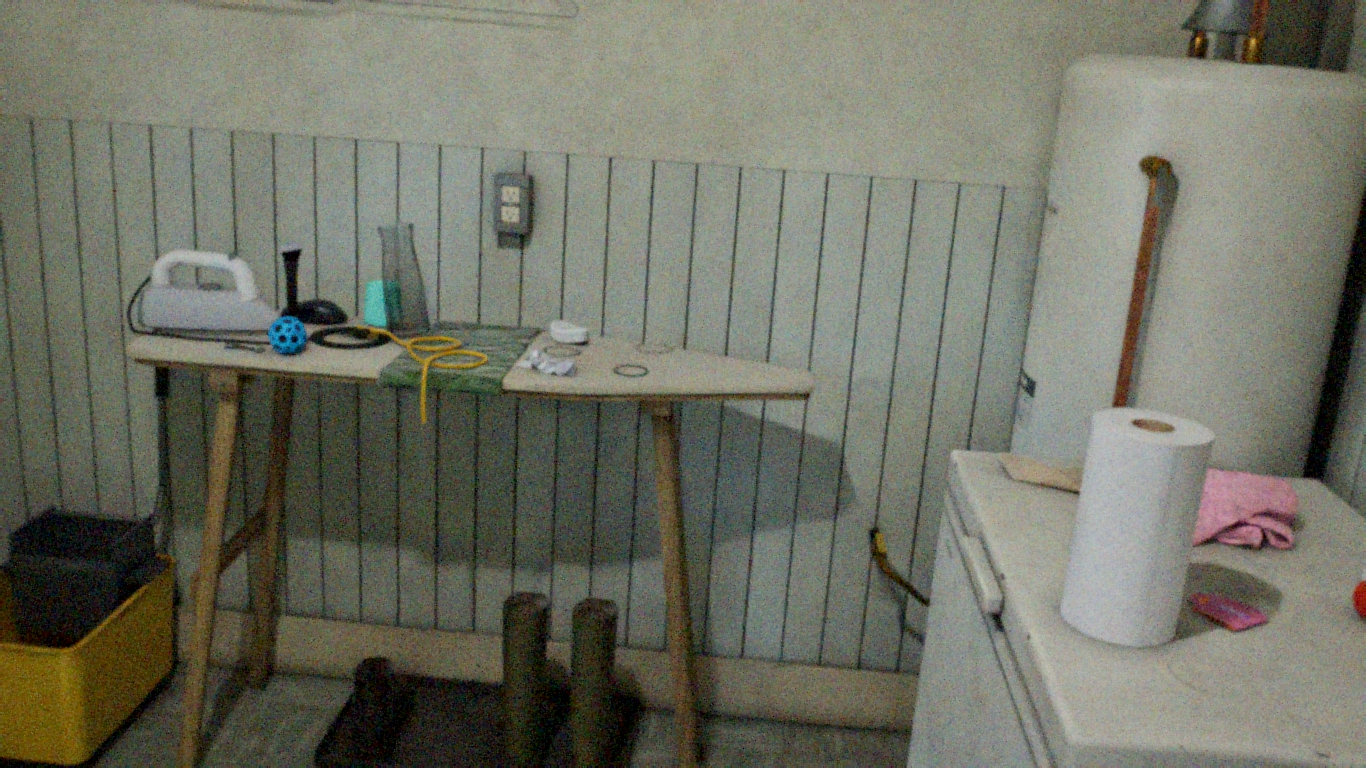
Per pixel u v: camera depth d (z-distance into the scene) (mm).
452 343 2263
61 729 2247
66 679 2214
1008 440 2488
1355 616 1407
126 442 2626
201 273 2507
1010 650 1414
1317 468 2126
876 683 2643
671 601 2281
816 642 2643
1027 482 1777
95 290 2534
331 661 2720
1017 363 2442
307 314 2331
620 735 2551
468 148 2399
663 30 2311
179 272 2510
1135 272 1868
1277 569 1526
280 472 2481
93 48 2393
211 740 2466
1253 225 1829
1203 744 1125
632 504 2583
